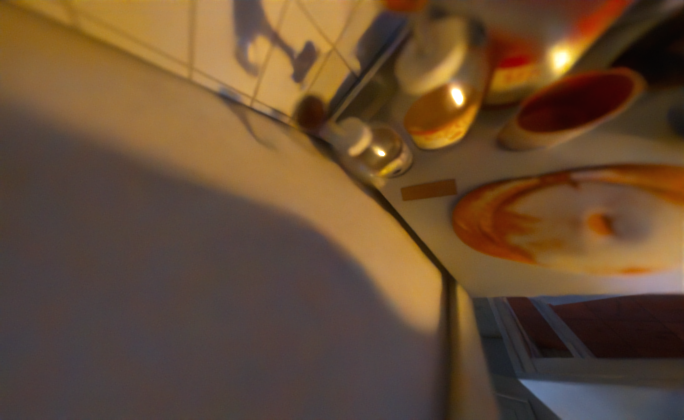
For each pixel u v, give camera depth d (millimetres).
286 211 162
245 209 133
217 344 75
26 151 77
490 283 275
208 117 182
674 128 162
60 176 78
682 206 122
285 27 192
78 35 141
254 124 240
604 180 165
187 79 205
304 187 213
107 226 77
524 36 64
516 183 203
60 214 71
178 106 163
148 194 97
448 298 271
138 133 117
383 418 97
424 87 145
